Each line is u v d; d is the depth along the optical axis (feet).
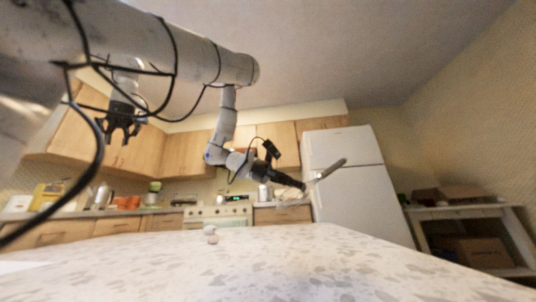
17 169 3.762
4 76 0.438
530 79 3.879
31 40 0.383
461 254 4.304
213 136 1.595
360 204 4.177
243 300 0.748
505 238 4.581
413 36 4.678
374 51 5.070
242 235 2.644
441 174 6.263
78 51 0.465
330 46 4.823
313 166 4.722
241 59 1.262
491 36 4.496
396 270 0.968
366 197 4.226
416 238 4.214
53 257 1.883
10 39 0.363
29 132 0.403
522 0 3.893
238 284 0.912
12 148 0.369
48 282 1.117
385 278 0.876
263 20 4.051
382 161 4.543
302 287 0.834
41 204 3.380
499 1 3.956
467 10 4.106
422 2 3.881
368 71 5.833
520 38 3.977
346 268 1.043
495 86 4.505
